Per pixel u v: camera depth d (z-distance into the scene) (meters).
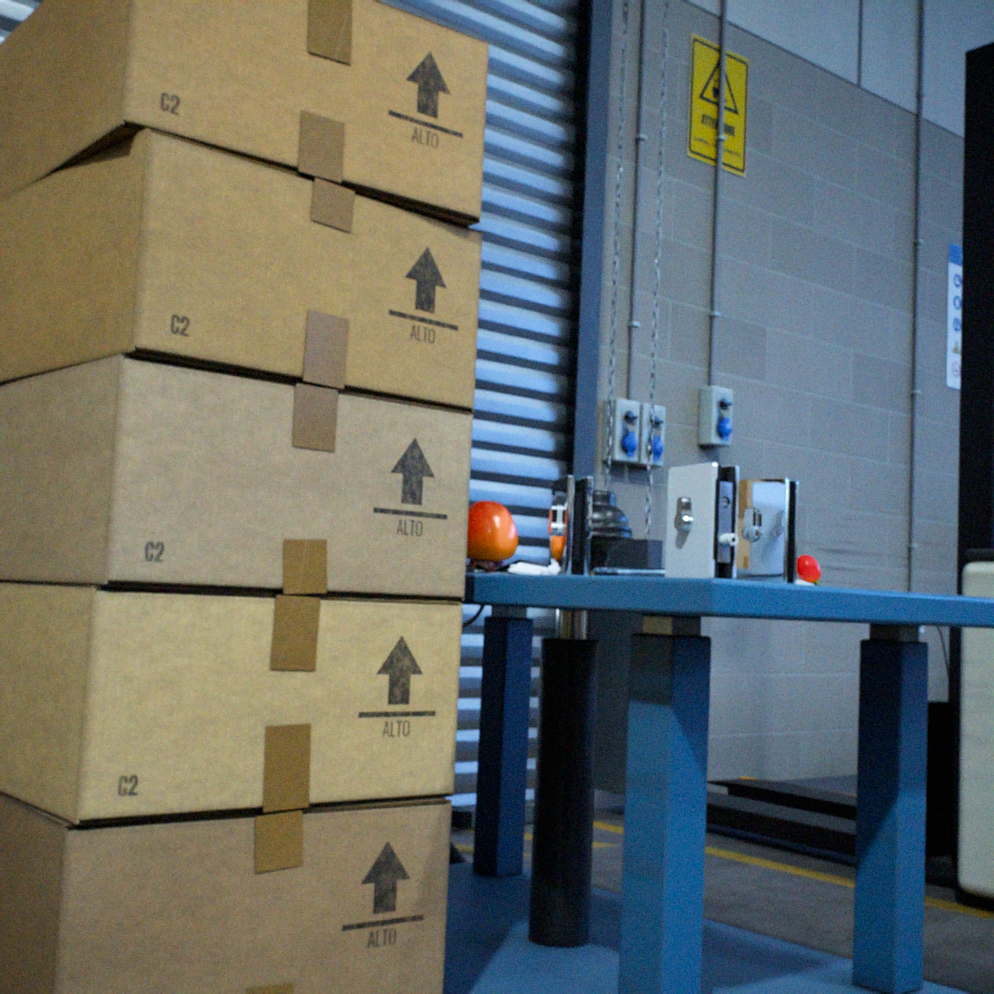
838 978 1.564
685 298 4.218
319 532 1.238
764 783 3.956
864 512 4.823
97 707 1.094
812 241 4.674
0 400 1.321
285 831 1.201
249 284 1.194
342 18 1.274
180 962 1.137
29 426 1.255
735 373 4.369
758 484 1.344
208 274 1.165
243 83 1.206
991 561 2.763
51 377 1.225
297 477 1.224
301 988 1.206
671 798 1.263
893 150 5.034
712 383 4.260
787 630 4.502
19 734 1.201
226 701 1.170
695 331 4.244
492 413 3.586
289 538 1.216
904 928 1.512
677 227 4.205
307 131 1.245
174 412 1.143
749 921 2.547
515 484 3.624
